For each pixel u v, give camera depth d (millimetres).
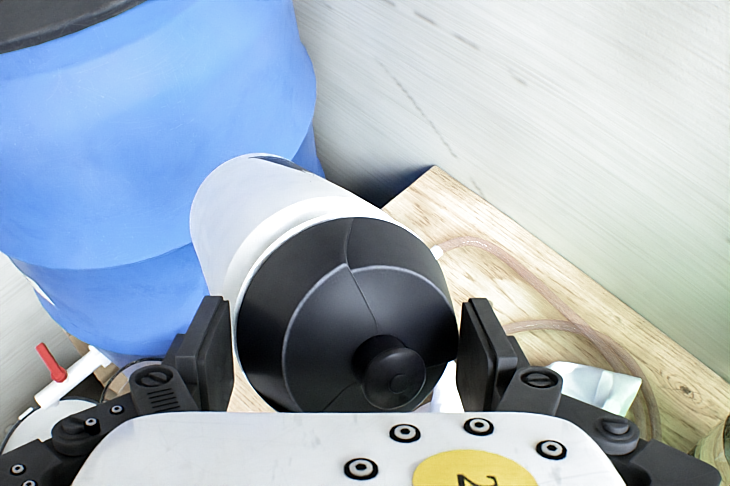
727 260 452
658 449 129
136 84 400
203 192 291
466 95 571
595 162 501
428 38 558
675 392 526
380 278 171
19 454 119
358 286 168
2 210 453
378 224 187
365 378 159
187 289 573
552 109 501
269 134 523
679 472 121
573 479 98
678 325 542
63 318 653
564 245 601
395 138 710
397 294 173
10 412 1071
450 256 612
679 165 435
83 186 432
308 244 176
